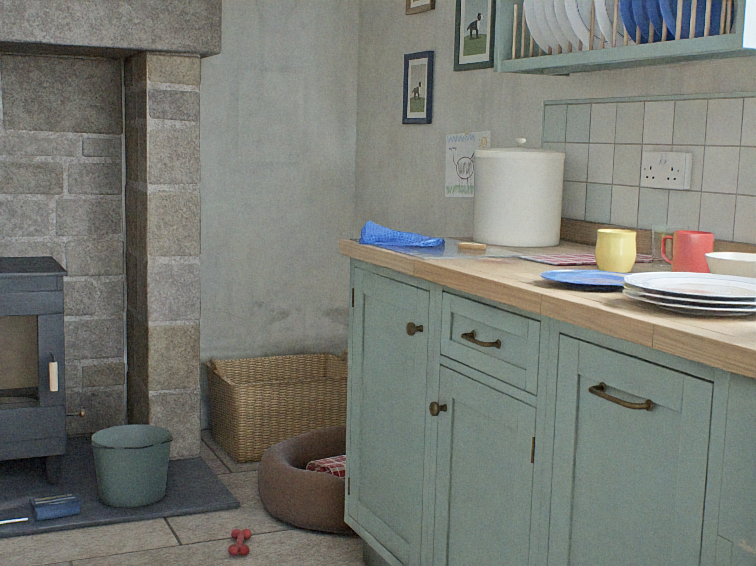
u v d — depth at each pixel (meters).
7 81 3.540
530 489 1.900
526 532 1.919
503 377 1.976
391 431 2.489
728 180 2.213
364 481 2.658
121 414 3.875
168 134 3.412
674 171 2.331
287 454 3.228
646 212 2.470
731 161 2.203
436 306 2.228
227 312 4.022
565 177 2.777
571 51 2.382
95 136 3.694
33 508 3.017
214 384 3.803
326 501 2.946
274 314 4.106
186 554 2.827
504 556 2.011
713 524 1.454
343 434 3.427
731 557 1.425
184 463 3.549
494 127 3.130
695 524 1.489
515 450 1.958
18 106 3.569
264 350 4.110
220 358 4.038
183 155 3.442
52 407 3.215
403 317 2.402
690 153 2.312
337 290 4.206
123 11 3.264
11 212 3.610
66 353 3.758
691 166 2.317
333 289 4.198
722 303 1.544
